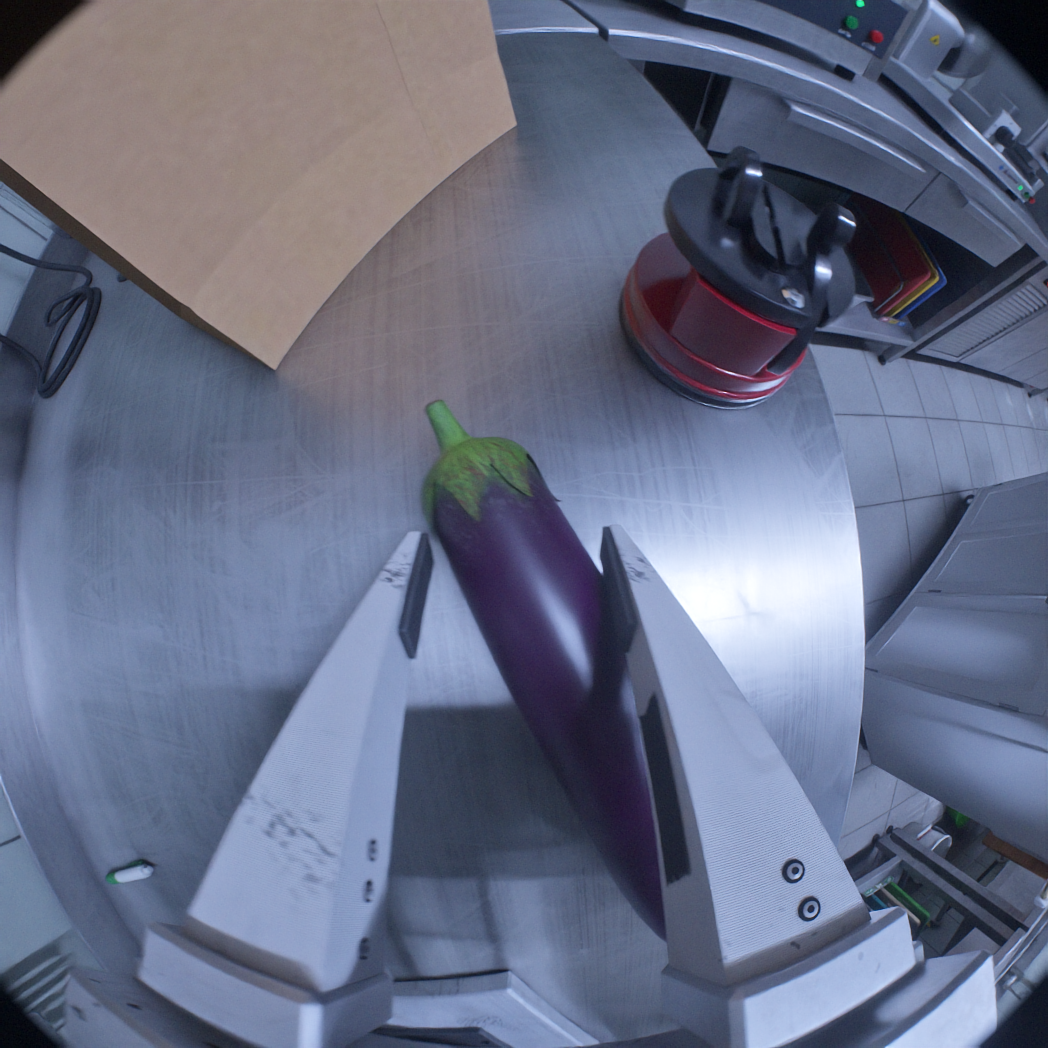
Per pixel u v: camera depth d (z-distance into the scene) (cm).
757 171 6.2
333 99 7.5
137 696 13.5
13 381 13.6
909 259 56.1
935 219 29.8
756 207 7.3
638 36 17.6
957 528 81.1
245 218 8.9
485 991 10.2
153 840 12.7
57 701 13.9
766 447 13.0
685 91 30.4
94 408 15.3
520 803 12.4
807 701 12.1
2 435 13.3
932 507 92.0
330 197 11.1
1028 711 22.9
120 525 14.3
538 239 14.2
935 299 66.8
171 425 14.5
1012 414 90.9
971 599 56.0
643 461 13.2
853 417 96.4
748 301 8.0
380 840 5.3
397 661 7.7
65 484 15.0
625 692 8.8
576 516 13.2
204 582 13.7
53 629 14.3
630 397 13.4
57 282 15.6
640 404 13.4
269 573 13.6
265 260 10.8
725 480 13.0
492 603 9.2
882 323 78.4
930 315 71.9
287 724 5.6
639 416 13.3
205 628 13.5
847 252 71.2
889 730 66.5
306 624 13.3
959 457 92.4
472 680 12.9
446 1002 10.0
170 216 6.4
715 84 25.2
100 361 15.7
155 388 14.8
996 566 53.7
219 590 13.6
